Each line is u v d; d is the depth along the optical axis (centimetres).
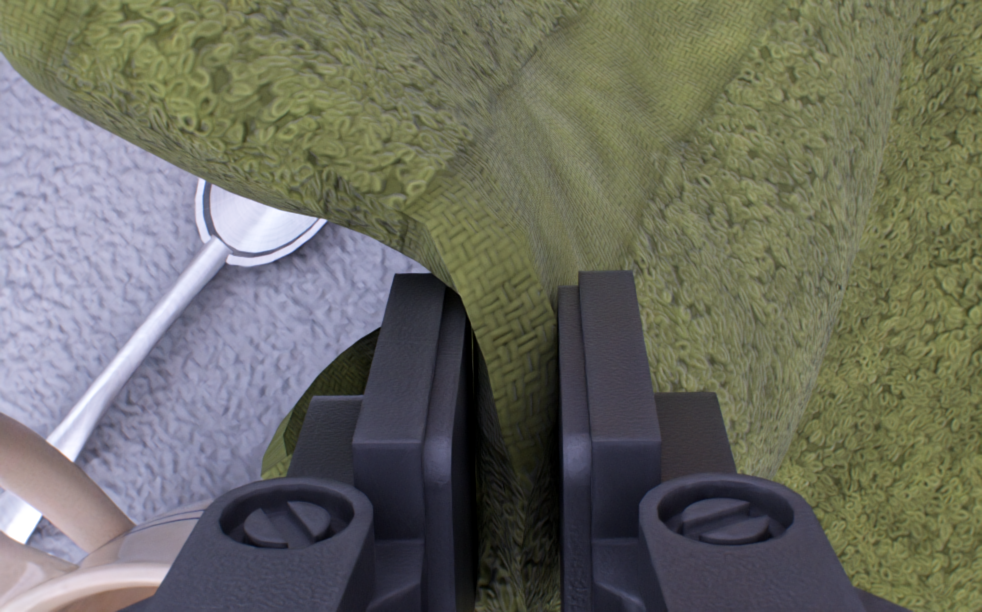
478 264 14.1
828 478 29.2
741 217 20.1
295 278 34.4
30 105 35.0
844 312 28.6
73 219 34.9
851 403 29.0
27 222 35.1
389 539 11.6
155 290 34.7
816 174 21.3
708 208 19.9
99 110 15.5
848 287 28.5
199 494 34.7
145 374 34.8
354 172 14.2
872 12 23.0
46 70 15.2
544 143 17.7
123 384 33.7
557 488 15.5
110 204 34.8
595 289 14.3
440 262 14.1
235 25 14.9
